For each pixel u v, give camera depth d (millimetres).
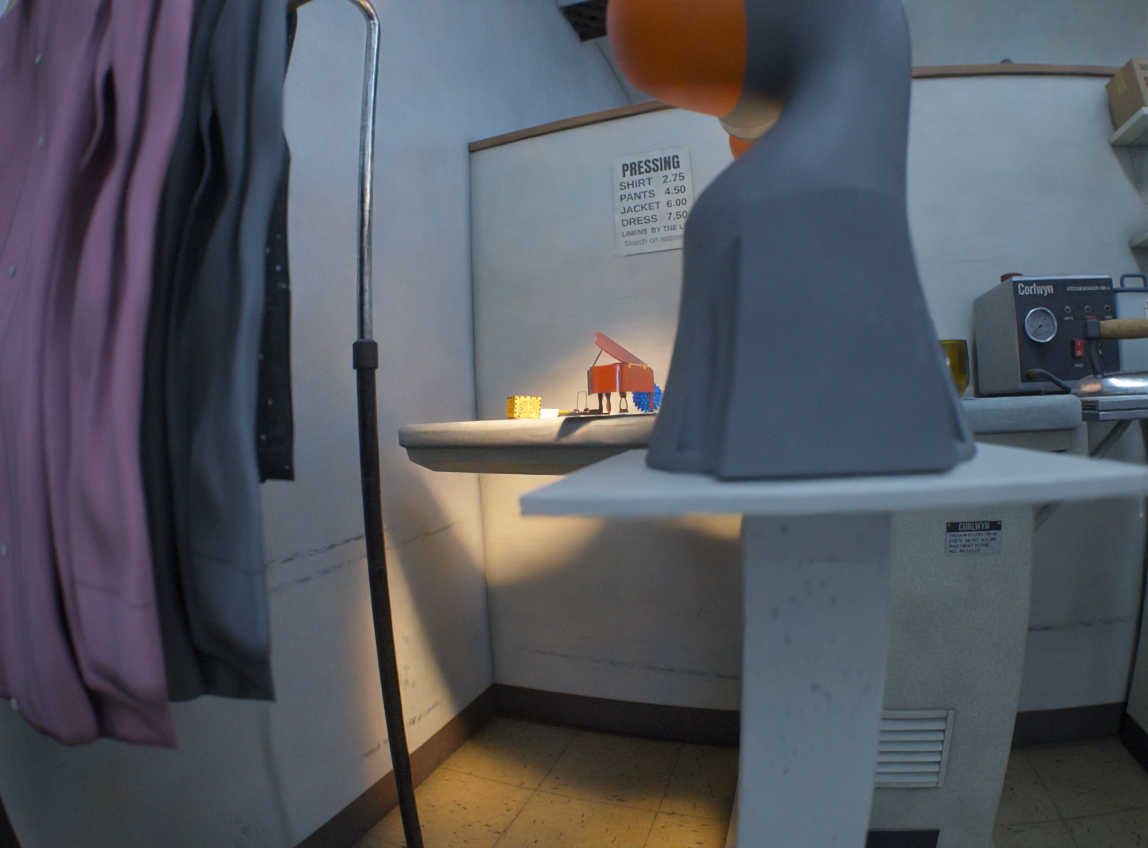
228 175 335
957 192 1197
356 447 1176
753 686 372
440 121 1501
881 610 350
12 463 315
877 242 270
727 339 336
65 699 289
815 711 361
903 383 269
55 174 266
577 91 2633
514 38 1964
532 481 1600
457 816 1146
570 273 1549
